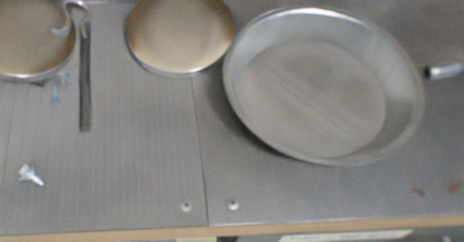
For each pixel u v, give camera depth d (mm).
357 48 363
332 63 364
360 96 346
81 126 351
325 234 397
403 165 328
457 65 355
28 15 392
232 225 313
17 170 343
